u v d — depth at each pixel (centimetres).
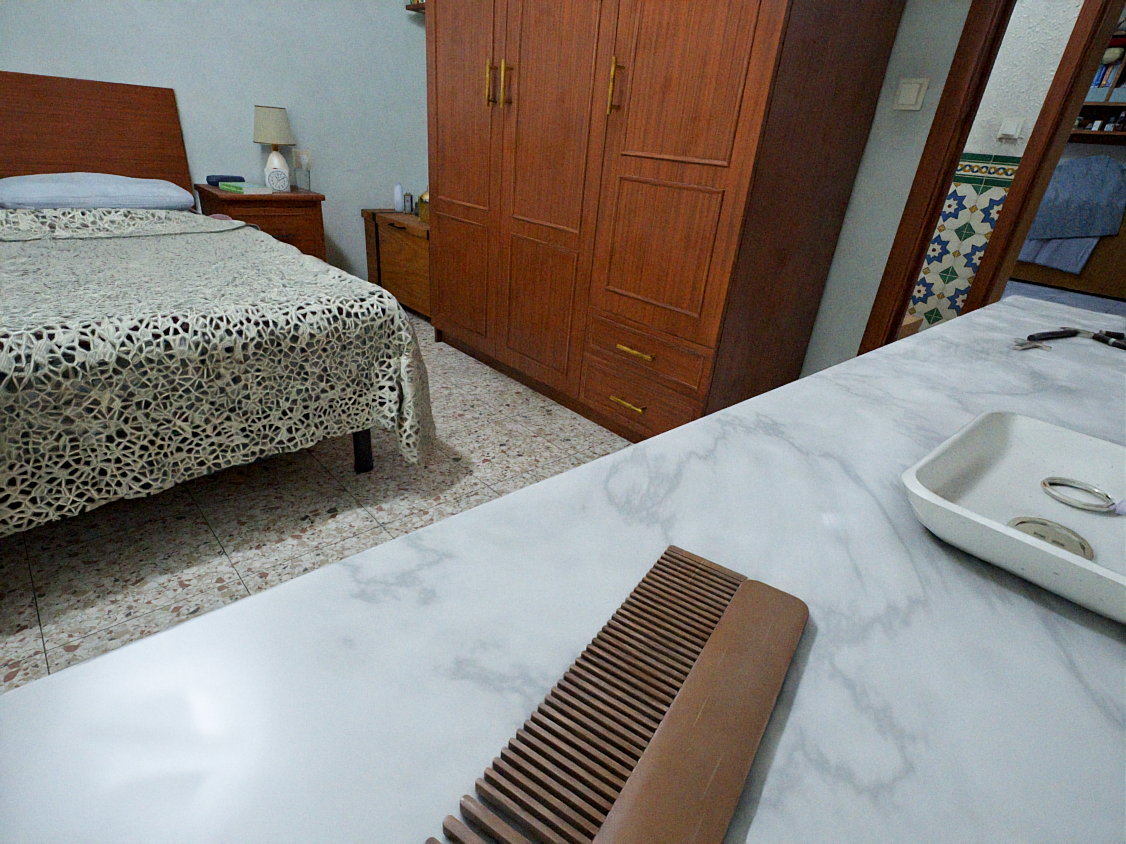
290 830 9.8
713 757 11.1
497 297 230.9
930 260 288.3
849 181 177.5
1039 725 12.9
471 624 14.1
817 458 23.4
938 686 13.6
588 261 190.0
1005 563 17.1
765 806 10.8
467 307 247.8
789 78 138.3
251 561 134.5
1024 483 21.9
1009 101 252.6
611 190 175.9
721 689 12.5
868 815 10.8
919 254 176.6
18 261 150.0
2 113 218.9
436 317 268.3
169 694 11.8
